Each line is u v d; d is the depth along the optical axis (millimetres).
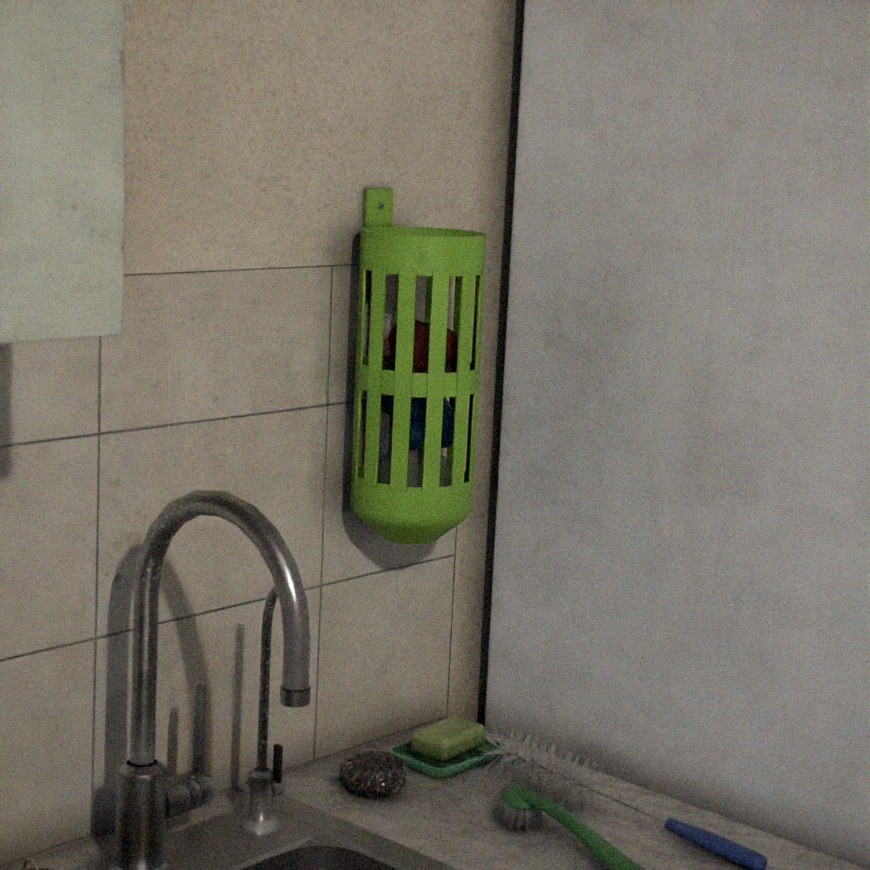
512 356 2069
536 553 2076
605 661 2025
